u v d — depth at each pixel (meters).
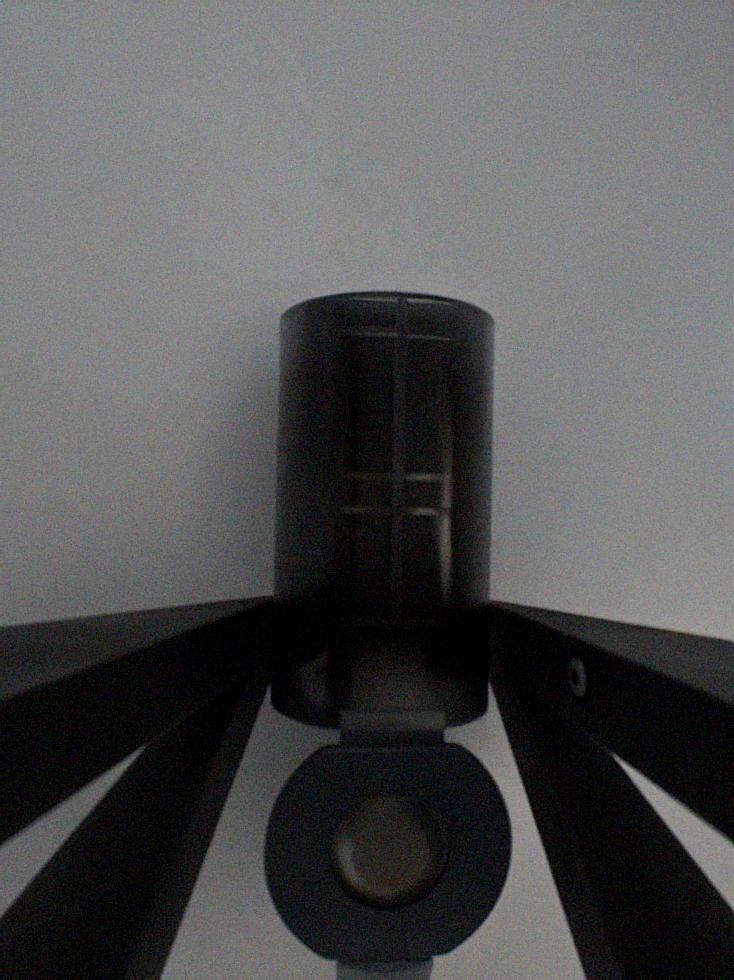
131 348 0.122
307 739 0.118
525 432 0.127
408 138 0.130
